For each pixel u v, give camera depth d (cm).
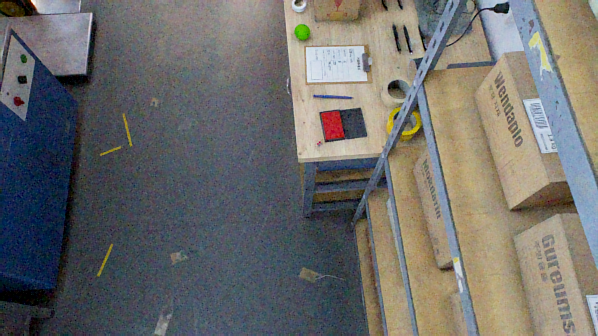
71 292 208.6
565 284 68.1
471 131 92.3
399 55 159.8
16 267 169.8
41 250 187.5
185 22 267.9
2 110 168.6
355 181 189.5
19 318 183.4
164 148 236.5
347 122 149.3
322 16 163.0
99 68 255.5
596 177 46.0
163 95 248.7
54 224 199.4
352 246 216.5
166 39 263.2
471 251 82.9
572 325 66.8
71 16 255.7
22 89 182.6
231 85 251.2
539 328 75.7
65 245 217.0
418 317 116.6
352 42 162.0
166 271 212.1
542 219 85.2
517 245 82.1
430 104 94.8
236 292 208.4
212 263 213.5
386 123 148.5
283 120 242.7
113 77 253.2
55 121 207.4
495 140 88.0
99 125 241.7
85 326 203.0
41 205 189.9
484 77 97.3
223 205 224.4
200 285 209.6
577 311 65.5
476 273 81.4
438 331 115.3
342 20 165.4
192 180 229.6
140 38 263.4
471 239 83.8
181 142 237.8
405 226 125.8
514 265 81.9
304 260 213.9
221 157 234.4
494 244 83.4
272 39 263.1
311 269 212.3
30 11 261.5
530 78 79.6
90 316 204.6
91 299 207.4
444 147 91.0
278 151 235.7
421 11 167.1
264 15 269.8
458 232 84.3
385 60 159.0
